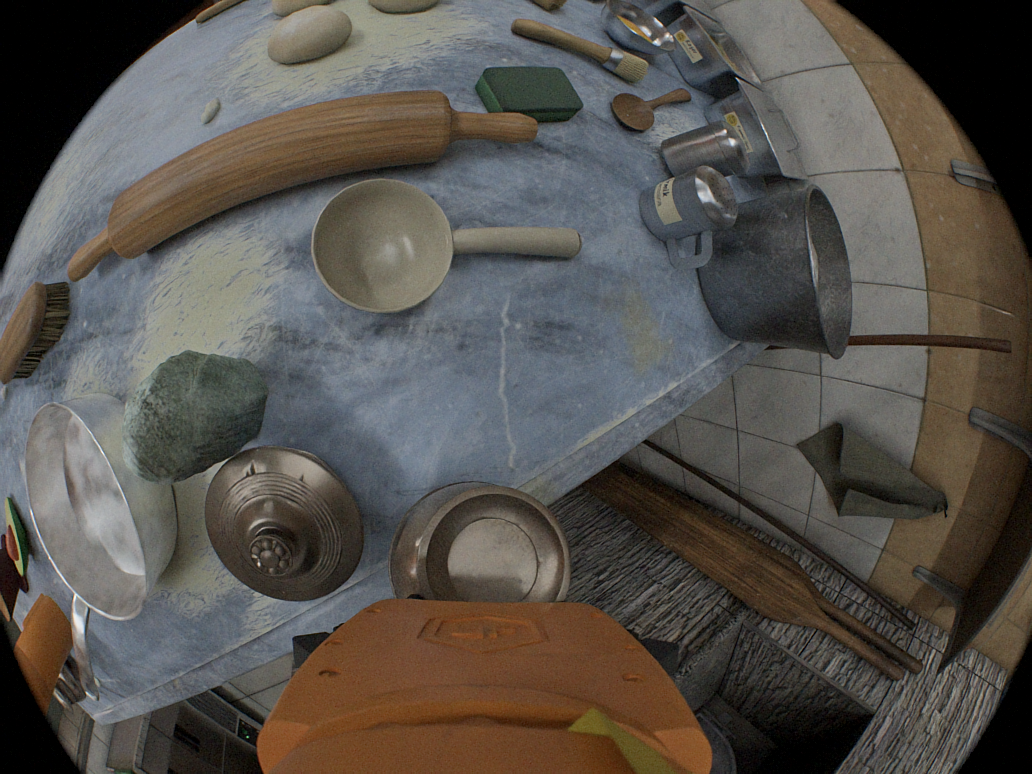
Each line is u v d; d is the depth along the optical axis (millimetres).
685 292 364
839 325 314
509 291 280
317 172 158
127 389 150
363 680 53
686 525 943
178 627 207
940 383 245
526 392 314
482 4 142
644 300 341
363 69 150
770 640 604
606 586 1017
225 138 94
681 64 244
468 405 294
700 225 264
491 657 70
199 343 180
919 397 304
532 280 286
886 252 254
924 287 210
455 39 164
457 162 225
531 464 337
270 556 163
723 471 971
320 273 168
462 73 188
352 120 133
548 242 252
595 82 235
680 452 1140
